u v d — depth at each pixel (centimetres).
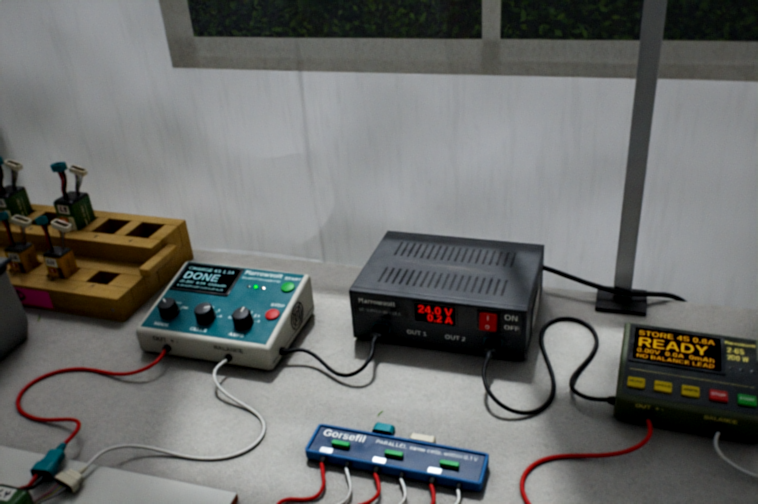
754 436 68.5
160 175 114.7
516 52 88.5
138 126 111.3
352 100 98.3
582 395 74.7
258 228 114.0
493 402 77.1
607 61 85.7
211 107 105.6
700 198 90.6
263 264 105.8
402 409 77.1
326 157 103.8
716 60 82.2
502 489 66.9
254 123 104.7
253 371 84.4
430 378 81.2
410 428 74.6
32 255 101.4
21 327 91.3
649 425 70.0
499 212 99.9
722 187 89.1
